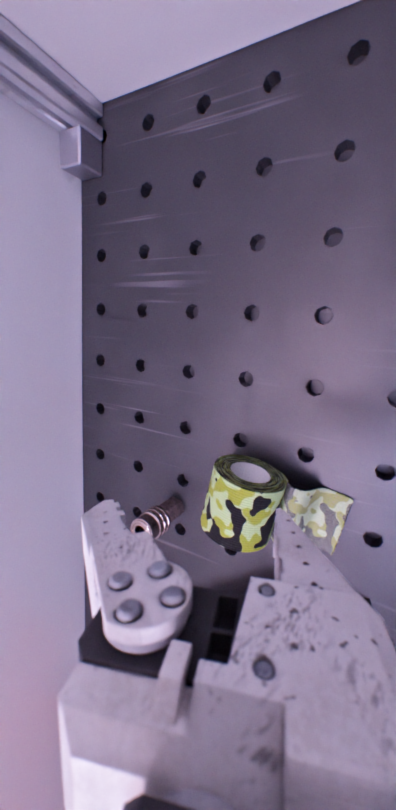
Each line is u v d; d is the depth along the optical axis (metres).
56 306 0.318
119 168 0.299
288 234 0.235
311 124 0.219
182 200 0.272
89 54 0.247
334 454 0.240
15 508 0.311
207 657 0.070
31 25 0.227
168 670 0.062
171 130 0.268
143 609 0.072
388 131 0.199
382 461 0.225
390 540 0.229
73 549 0.384
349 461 0.236
